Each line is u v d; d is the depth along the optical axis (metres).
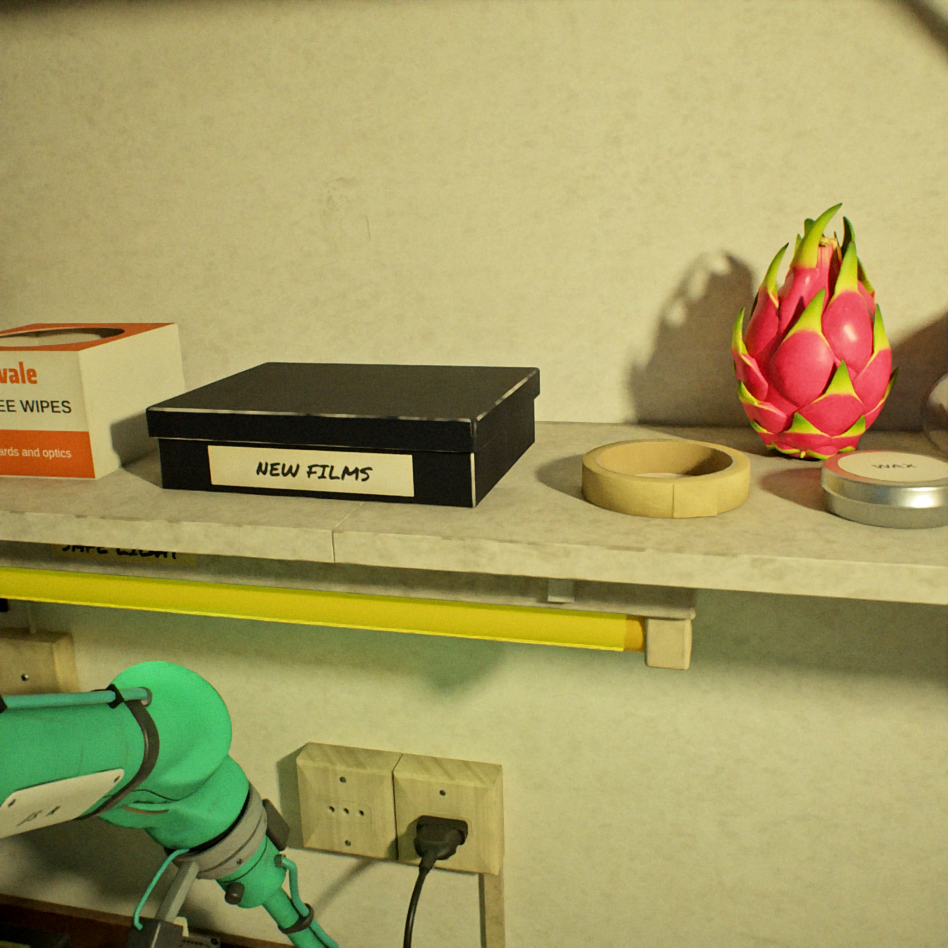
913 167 0.622
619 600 0.534
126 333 0.663
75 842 0.960
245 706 0.865
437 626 0.580
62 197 0.782
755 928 0.793
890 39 0.607
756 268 0.662
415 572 0.562
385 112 0.699
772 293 0.577
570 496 0.552
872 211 0.635
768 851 0.772
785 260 0.656
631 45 0.646
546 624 0.562
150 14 0.724
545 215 0.689
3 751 0.456
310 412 0.550
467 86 0.680
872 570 0.446
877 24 0.607
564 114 0.668
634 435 0.675
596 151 0.669
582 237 0.686
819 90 0.625
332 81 0.703
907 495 0.477
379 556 0.508
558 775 0.803
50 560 0.627
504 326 0.717
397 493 0.548
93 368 0.610
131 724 0.573
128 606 0.638
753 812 0.767
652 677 0.759
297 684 0.845
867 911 0.764
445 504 0.542
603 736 0.783
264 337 0.768
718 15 0.628
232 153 0.736
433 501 0.543
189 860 0.656
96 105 0.754
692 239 0.668
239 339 0.774
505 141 0.683
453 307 0.723
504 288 0.710
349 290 0.740
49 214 0.789
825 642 0.717
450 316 0.725
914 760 0.723
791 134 0.635
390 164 0.707
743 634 0.731
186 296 0.776
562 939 0.843
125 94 0.745
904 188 0.627
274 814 0.732
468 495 0.536
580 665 0.772
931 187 0.623
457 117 0.687
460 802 0.798
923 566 0.440
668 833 0.790
